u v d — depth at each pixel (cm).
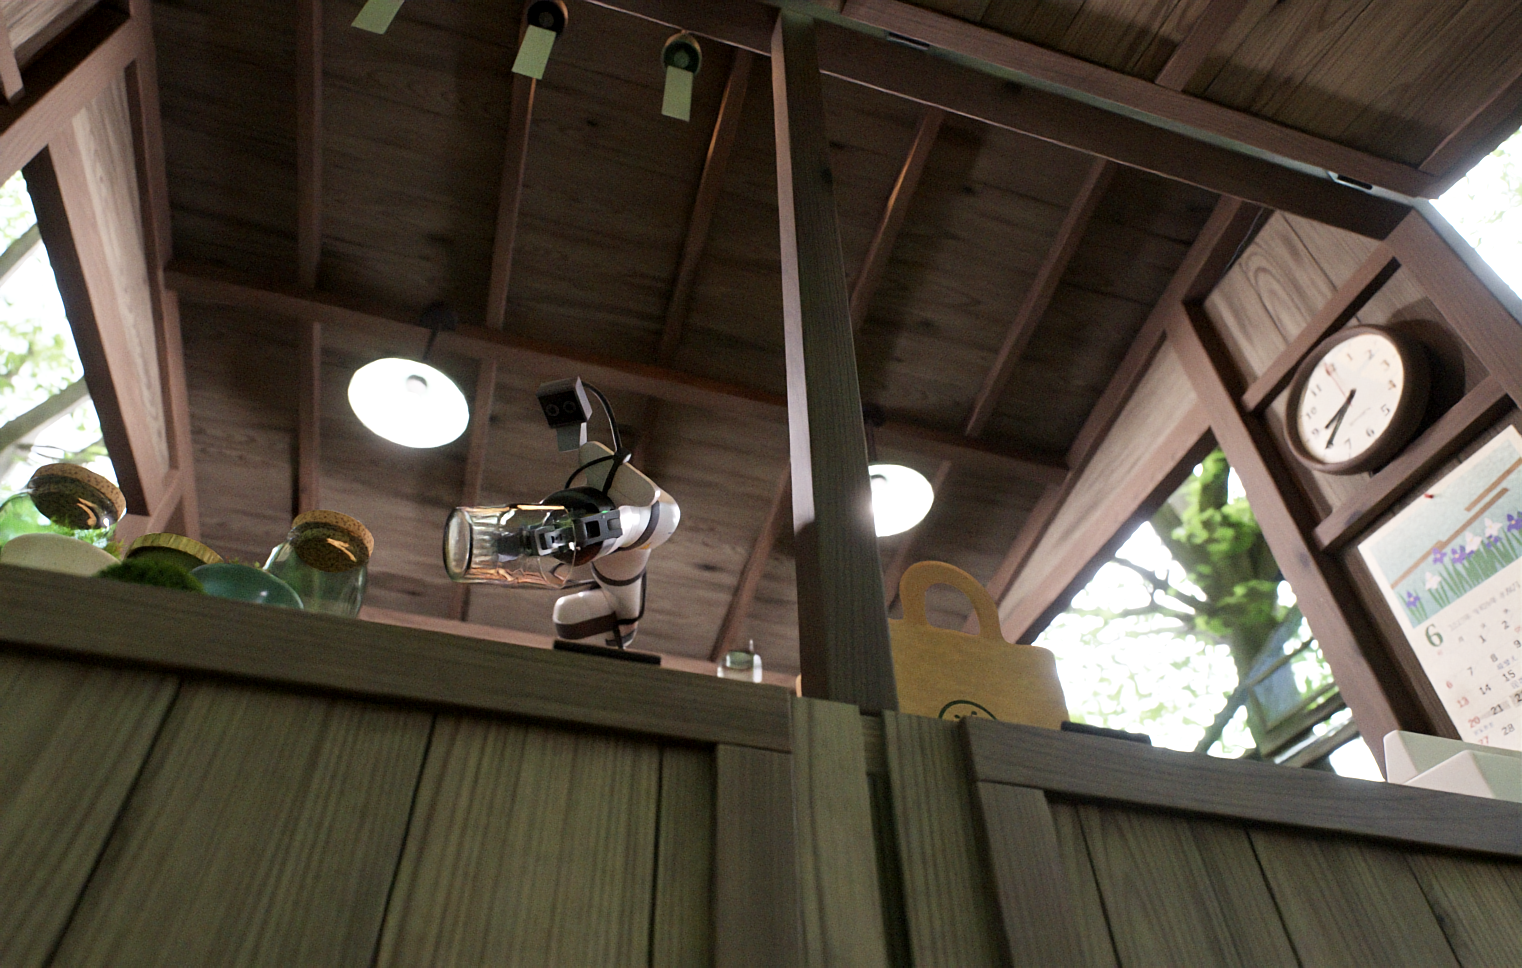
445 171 201.0
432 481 251.9
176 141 194.7
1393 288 163.6
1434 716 141.8
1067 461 247.8
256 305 206.5
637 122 196.4
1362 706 148.3
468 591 277.5
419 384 195.6
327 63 186.7
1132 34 133.8
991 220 213.1
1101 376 240.5
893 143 201.4
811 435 74.6
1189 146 148.5
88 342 181.5
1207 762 61.2
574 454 248.4
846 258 217.4
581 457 93.0
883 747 57.4
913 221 212.4
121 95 175.0
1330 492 168.5
